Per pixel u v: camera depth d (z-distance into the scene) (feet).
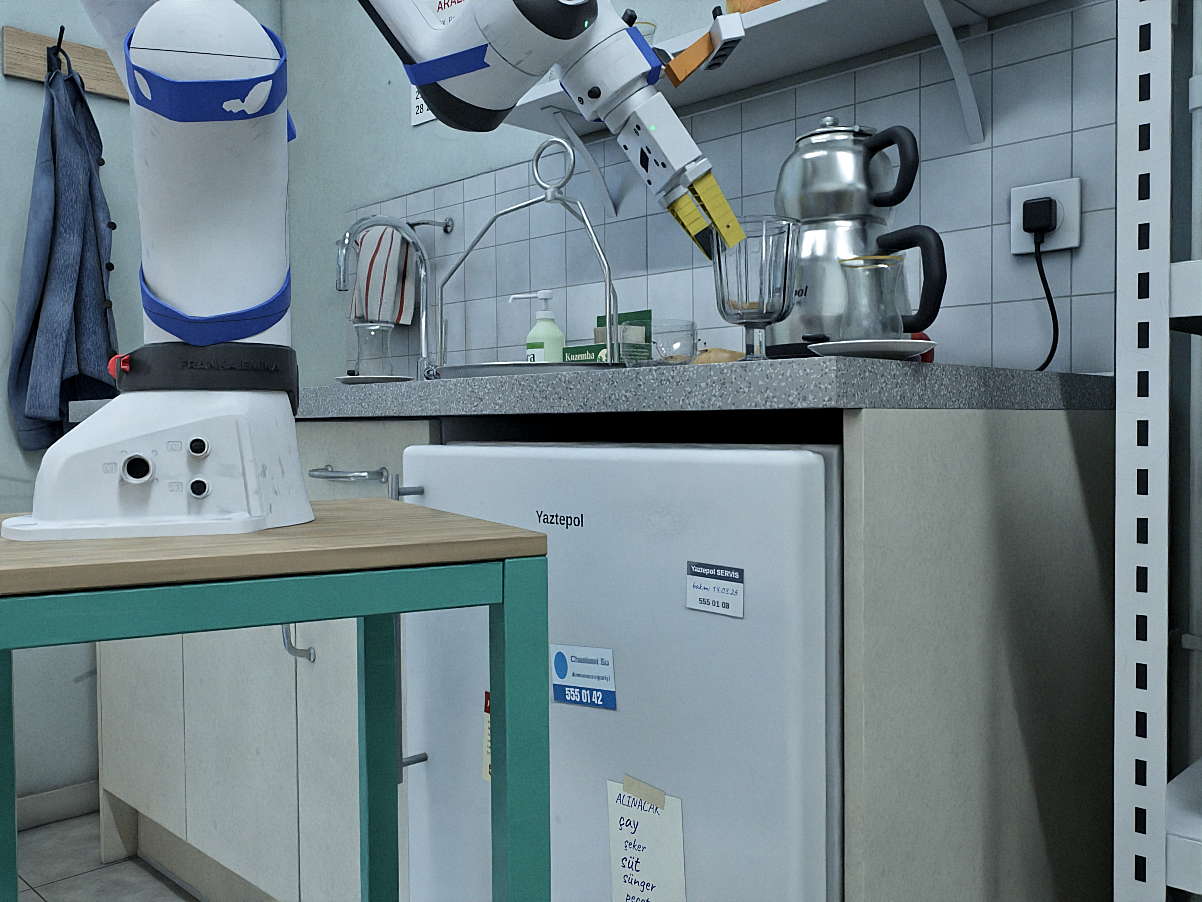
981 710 3.271
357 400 4.218
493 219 4.438
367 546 2.212
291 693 4.926
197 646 5.637
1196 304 2.560
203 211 2.505
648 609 3.034
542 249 6.388
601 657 3.172
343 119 7.986
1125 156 2.658
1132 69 2.641
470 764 3.648
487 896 3.600
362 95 7.793
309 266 8.397
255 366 2.585
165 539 2.346
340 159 8.030
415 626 3.861
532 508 3.382
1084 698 3.895
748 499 2.770
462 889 3.699
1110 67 4.054
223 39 2.319
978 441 3.231
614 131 3.459
